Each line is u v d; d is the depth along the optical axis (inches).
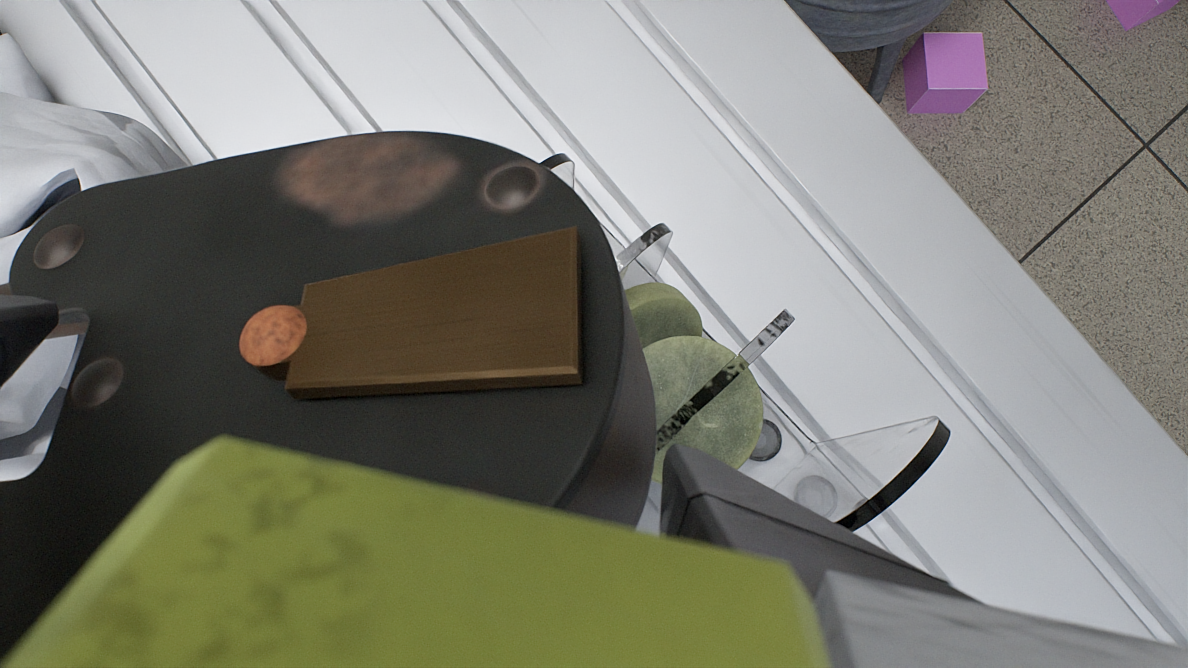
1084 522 13.55
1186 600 13.29
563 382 3.87
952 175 49.12
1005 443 14.05
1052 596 13.25
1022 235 48.71
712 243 13.94
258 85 14.15
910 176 14.17
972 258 14.00
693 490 3.82
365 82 14.20
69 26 14.23
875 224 14.04
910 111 49.36
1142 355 47.87
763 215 14.02
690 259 13.89
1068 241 48.72
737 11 14.52
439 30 14.36
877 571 3.15
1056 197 49.08
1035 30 50.58
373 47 14.29
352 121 14.59
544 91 14.24
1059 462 13.55
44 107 11.91
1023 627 2.06
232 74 14.17
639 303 11.36
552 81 14.27
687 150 14.15
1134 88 50.15
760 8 14.54
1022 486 13.49
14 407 11.26
